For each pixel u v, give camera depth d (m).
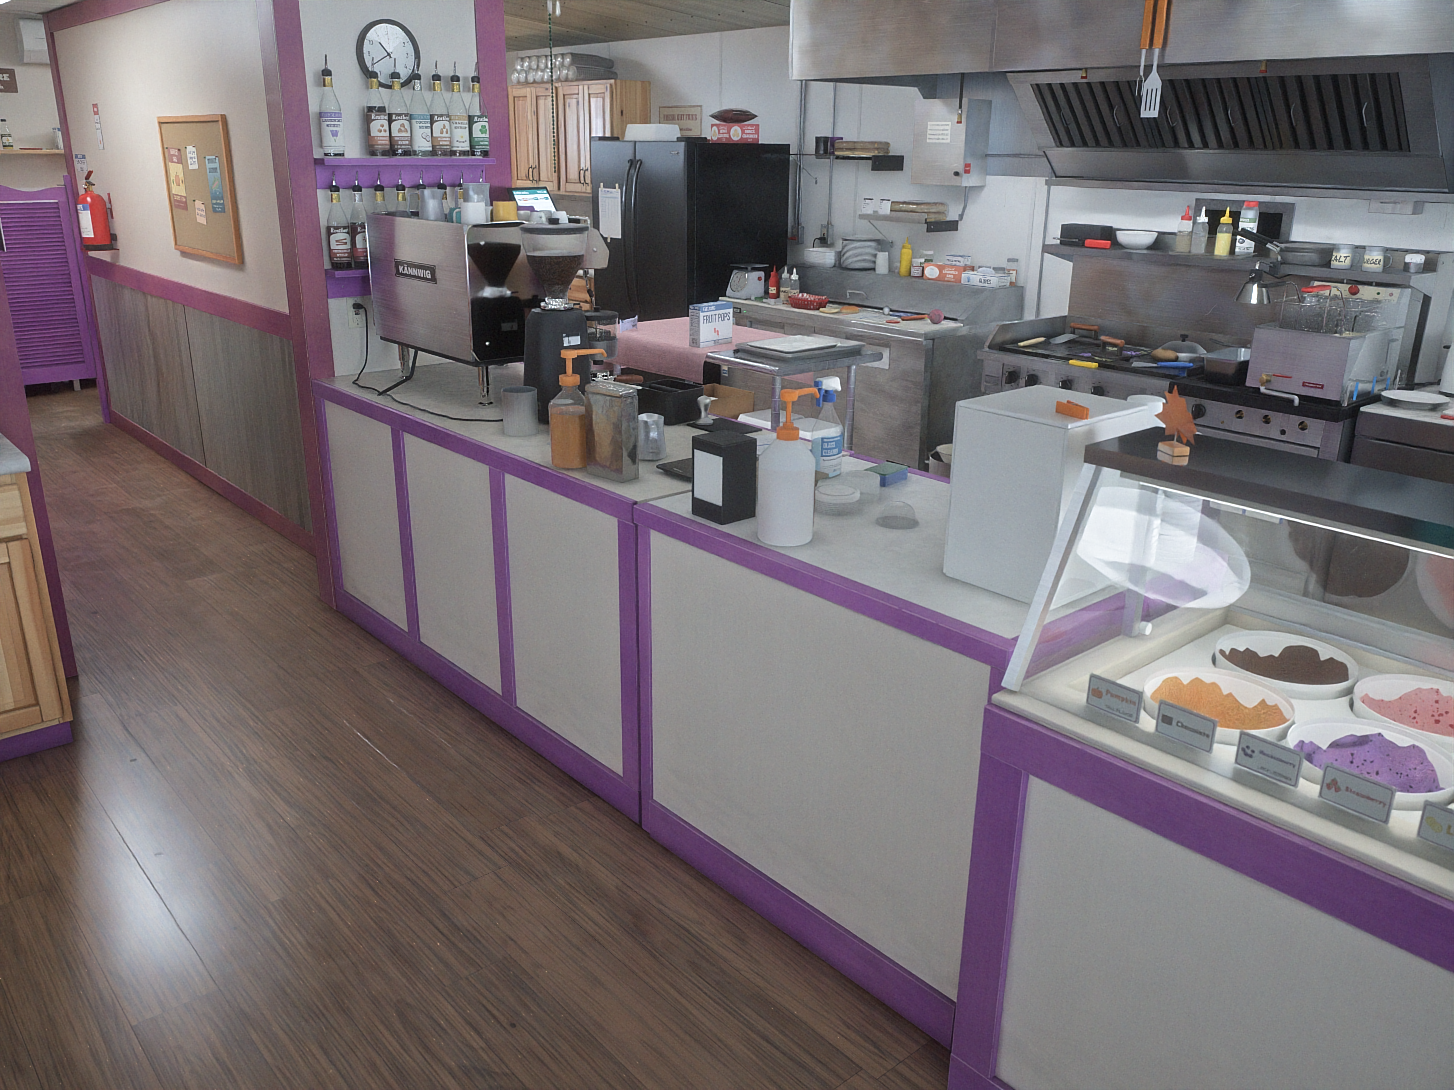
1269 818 1.610
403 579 3.981
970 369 5.831
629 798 3.137
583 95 7.976
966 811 2.204
